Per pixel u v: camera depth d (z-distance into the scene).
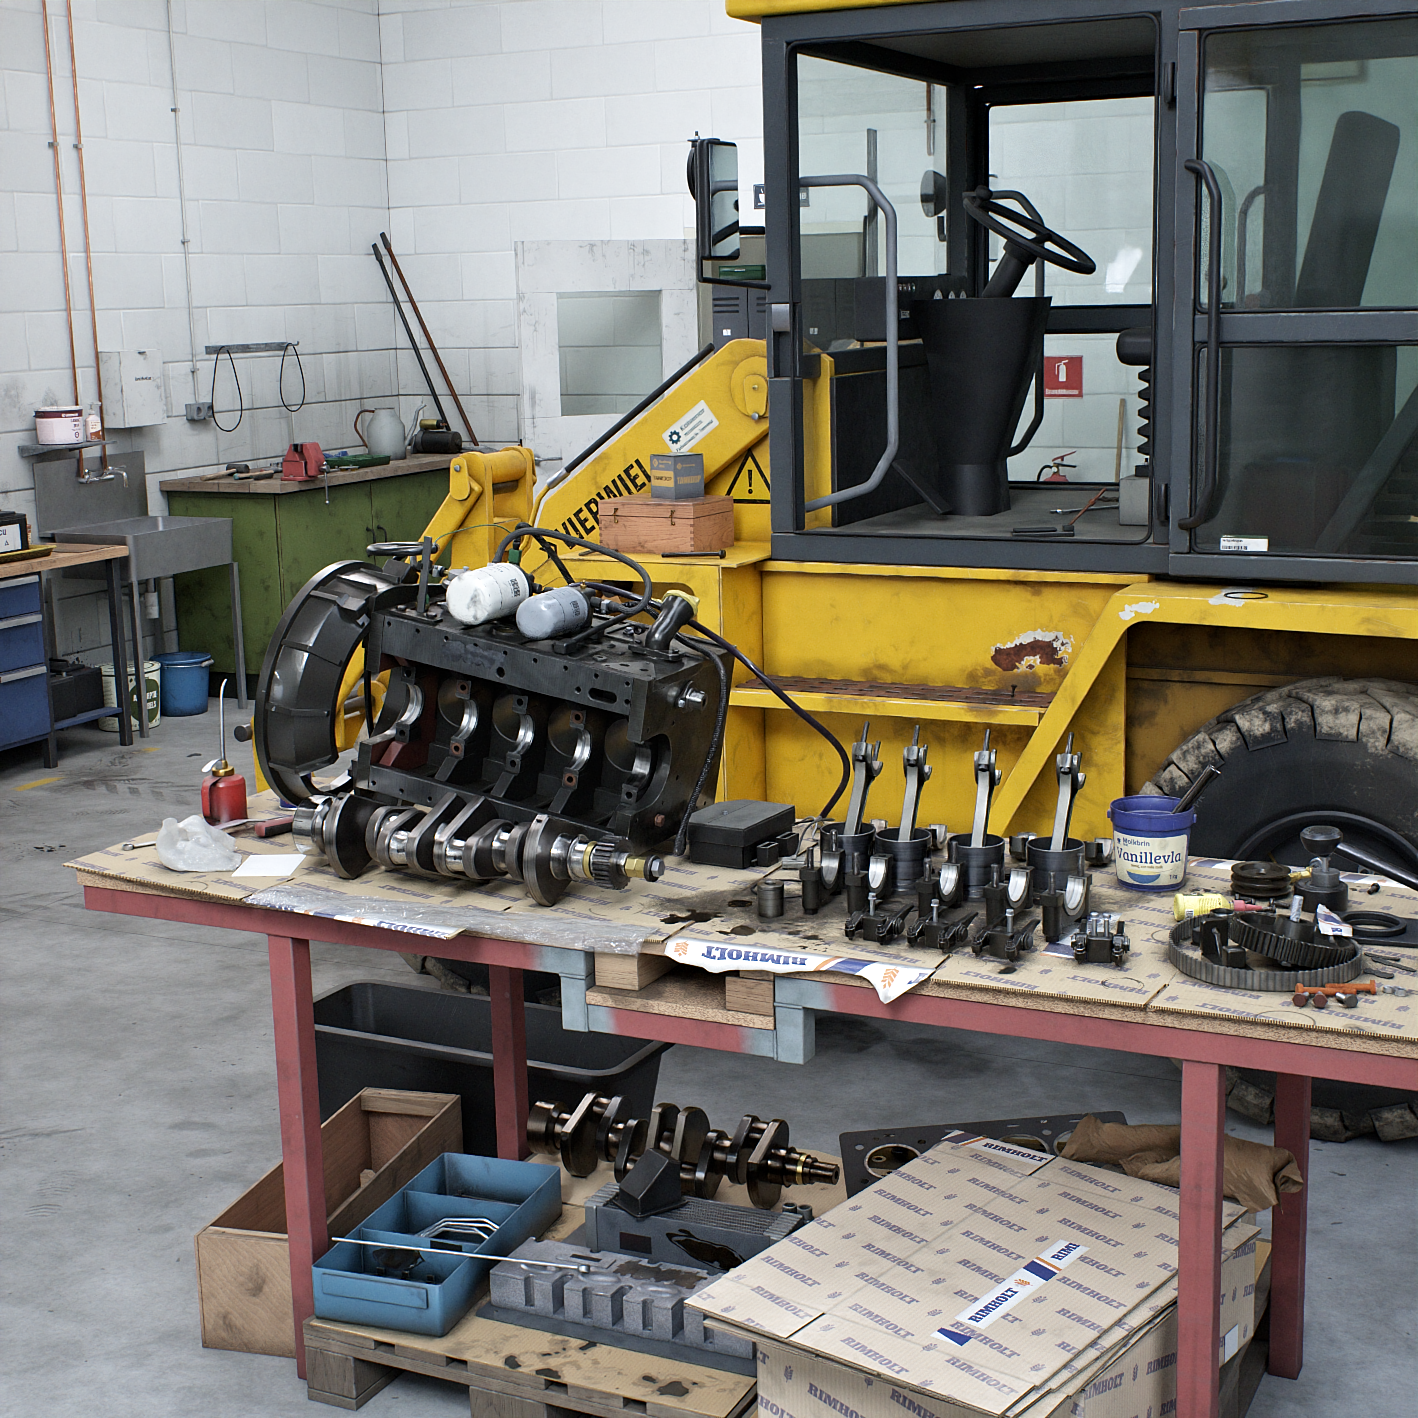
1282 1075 3.445
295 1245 3.567
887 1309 2.911
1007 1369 2.744
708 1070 5.009
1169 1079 4.880
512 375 11.132
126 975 5.831
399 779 3.558
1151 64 5.637
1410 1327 3.702
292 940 3.452
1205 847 4.493
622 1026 3.186
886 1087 4.875
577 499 5.426
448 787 3.521
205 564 9.315
